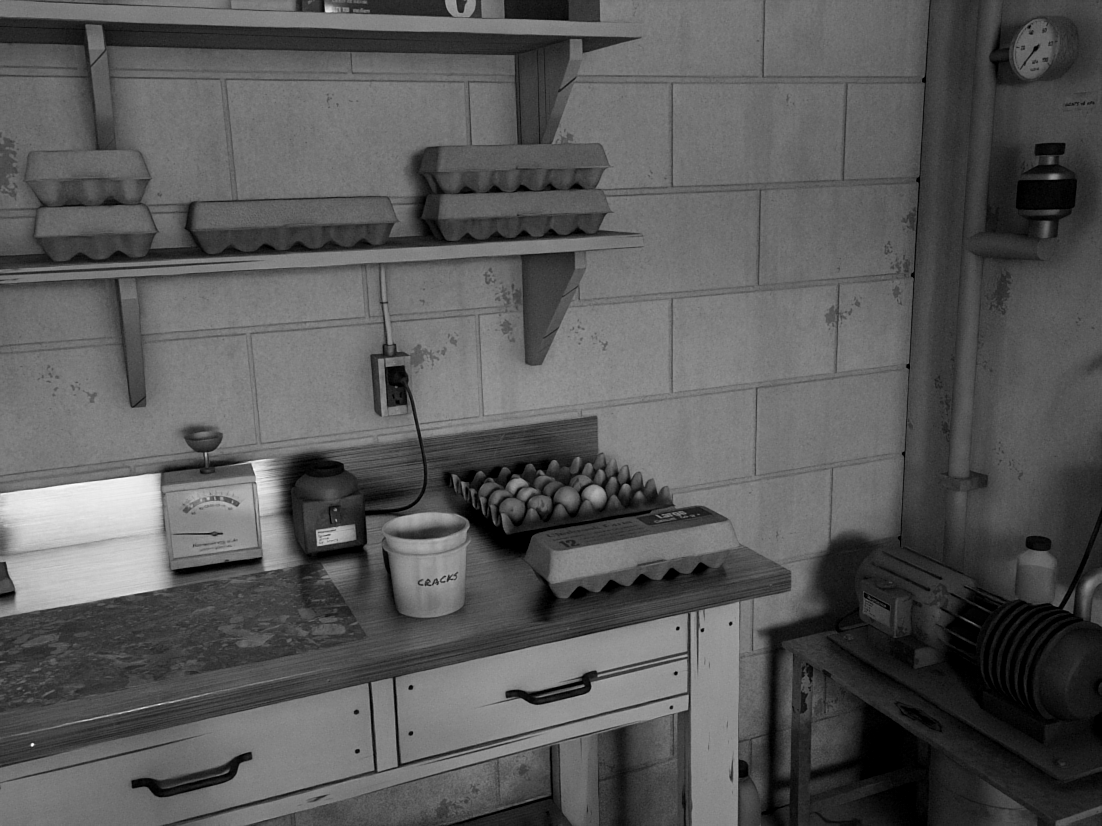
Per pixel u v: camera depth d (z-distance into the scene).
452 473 1.926
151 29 1.409
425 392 1.879
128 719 1.156
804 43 2.048
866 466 2.325
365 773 1.371
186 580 1.522
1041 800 1.590
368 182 1.765
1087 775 1.629
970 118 1.995
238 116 1.664
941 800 1.944
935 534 2.304
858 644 2.065
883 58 2.128
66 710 1.160
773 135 2.062
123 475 1.701
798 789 2.169
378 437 1.860
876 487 2.349
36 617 1.408
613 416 2.044
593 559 1.405
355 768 1.357
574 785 2.113
